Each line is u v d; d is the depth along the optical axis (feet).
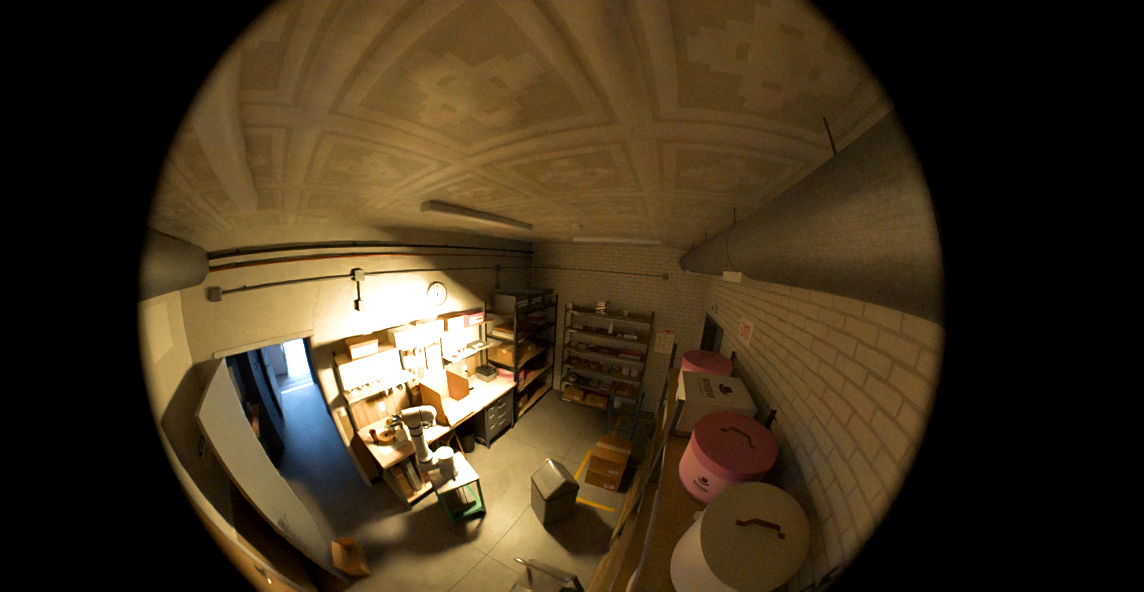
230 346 2.028
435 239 8.485
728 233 2.370
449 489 4.975
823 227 0.524
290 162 1.173
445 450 5.611
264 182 1.217
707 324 9.420
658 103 1.108
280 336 3.608
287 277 3.749
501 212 5.569
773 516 0.732
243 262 2.384
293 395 9.028
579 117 1.479
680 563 0.919
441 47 0.653
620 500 6.600
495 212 5.473
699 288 10.477
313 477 4.637
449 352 9.832
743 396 3.018
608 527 5.407
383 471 6.384
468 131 1.705
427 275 8.408
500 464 8.663
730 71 0.545
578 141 1.870
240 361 3.772
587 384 13.431
